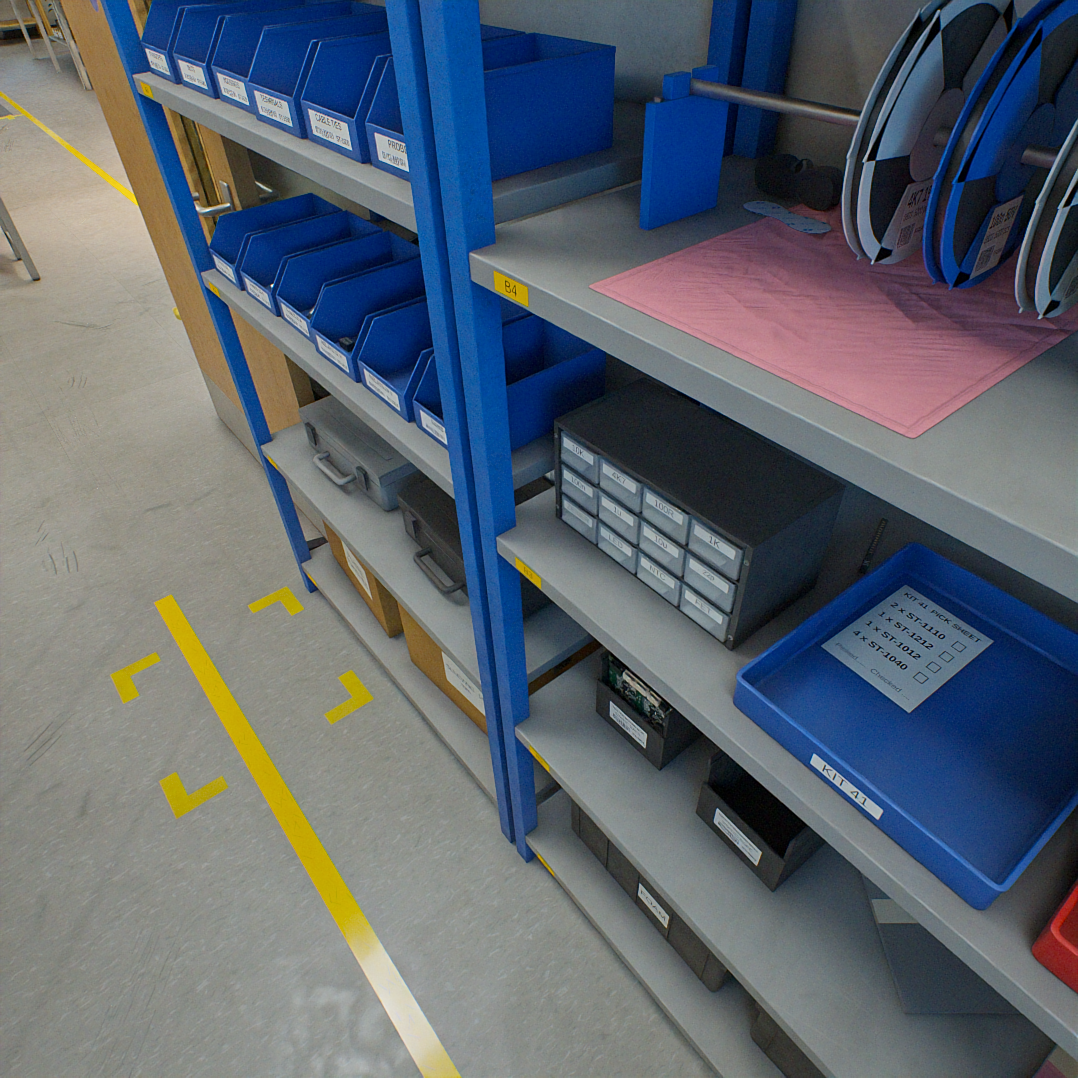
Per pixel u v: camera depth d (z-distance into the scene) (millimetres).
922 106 499
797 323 569
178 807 1674
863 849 630
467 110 625
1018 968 560
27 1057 1326
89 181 5215
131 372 3165
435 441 1047
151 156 1959
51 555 2317
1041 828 635
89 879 1559
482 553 1026
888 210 543
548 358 1156
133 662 1989
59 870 1576
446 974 1404
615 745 1188
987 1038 881
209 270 1530
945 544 902
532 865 1551
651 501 783
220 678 1939
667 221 733
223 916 1495
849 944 961
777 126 890
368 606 1940
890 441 453
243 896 1523
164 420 2876
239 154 1510
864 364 520
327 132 882
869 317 573
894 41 751
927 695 737
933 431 460
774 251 674
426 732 1799
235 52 1094
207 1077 1295
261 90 966
